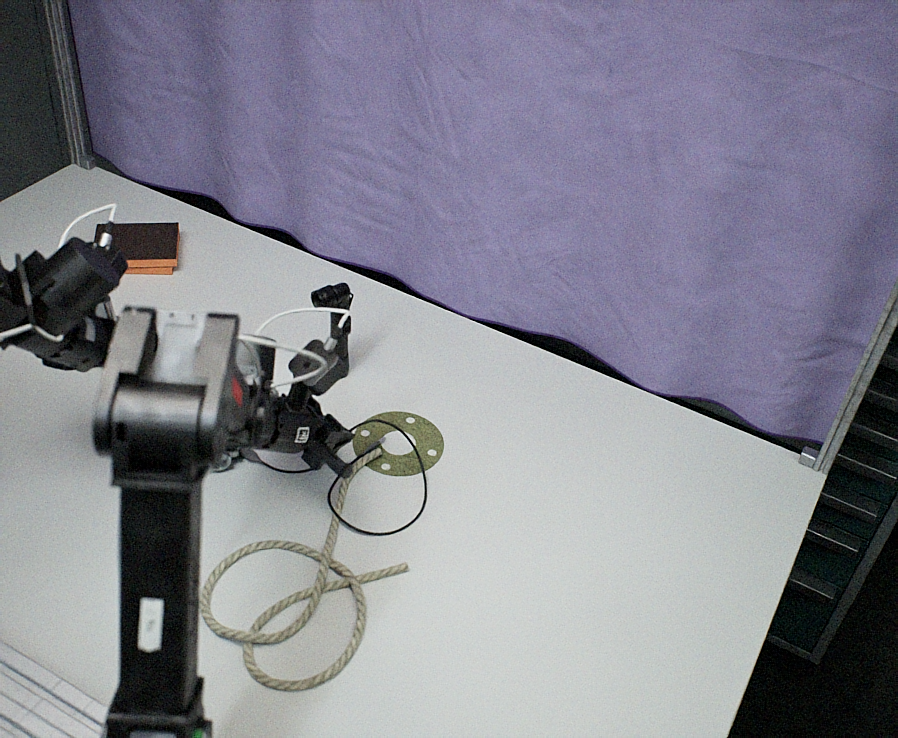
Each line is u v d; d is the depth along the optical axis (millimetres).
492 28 1239
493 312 1492
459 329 1486
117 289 1484
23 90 2397
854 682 2115
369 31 1341
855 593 1894
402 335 1464
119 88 1609
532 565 1169
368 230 1535
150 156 1668
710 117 1165
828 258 1197
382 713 1011
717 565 1194
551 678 1059
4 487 1185
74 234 1578
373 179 1477
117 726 774
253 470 1240
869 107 1082
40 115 2464
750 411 1374
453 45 1277
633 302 1365
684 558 1197
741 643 1113
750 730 2008
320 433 1130
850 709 2065
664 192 1251
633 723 1028
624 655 1088
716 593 1162
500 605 1123
